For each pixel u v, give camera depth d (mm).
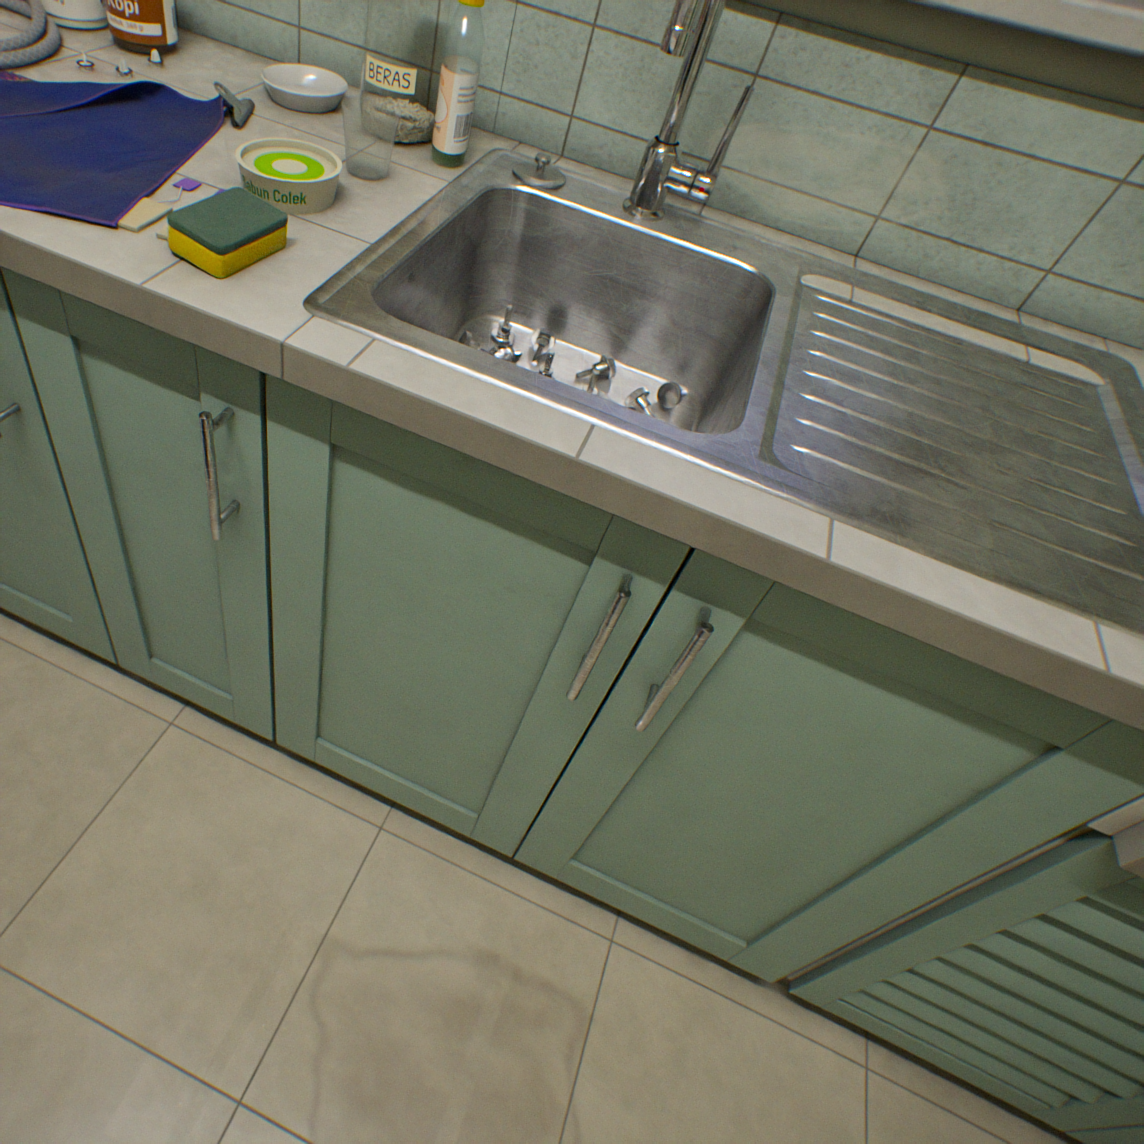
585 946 1162
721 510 574
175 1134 936
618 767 889
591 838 1040
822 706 709
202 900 1115
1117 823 653
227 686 1170
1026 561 603
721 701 758
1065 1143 1100
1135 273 857
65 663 1331
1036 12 725
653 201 897
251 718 1192
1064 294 893
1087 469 711
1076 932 783
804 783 791
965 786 704
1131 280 862
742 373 779
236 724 1309
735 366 859
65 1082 952
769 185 936
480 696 918
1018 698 608
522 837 1100
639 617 715
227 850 1168
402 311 790
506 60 960
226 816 1202
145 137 835
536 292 988
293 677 1052
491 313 1022
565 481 605
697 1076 1071
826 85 851
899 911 860
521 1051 1055
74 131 813
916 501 632
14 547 1145
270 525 845
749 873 944
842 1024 1149
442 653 890
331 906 1140
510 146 1002
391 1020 1054
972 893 807
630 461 595
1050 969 828
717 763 826
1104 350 884
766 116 891
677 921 1085
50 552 1093
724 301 905
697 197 880
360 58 1026
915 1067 1128
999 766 672
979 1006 940
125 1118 939
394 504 756
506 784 1016
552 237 937
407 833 1233
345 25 1006
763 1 831
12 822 1143
